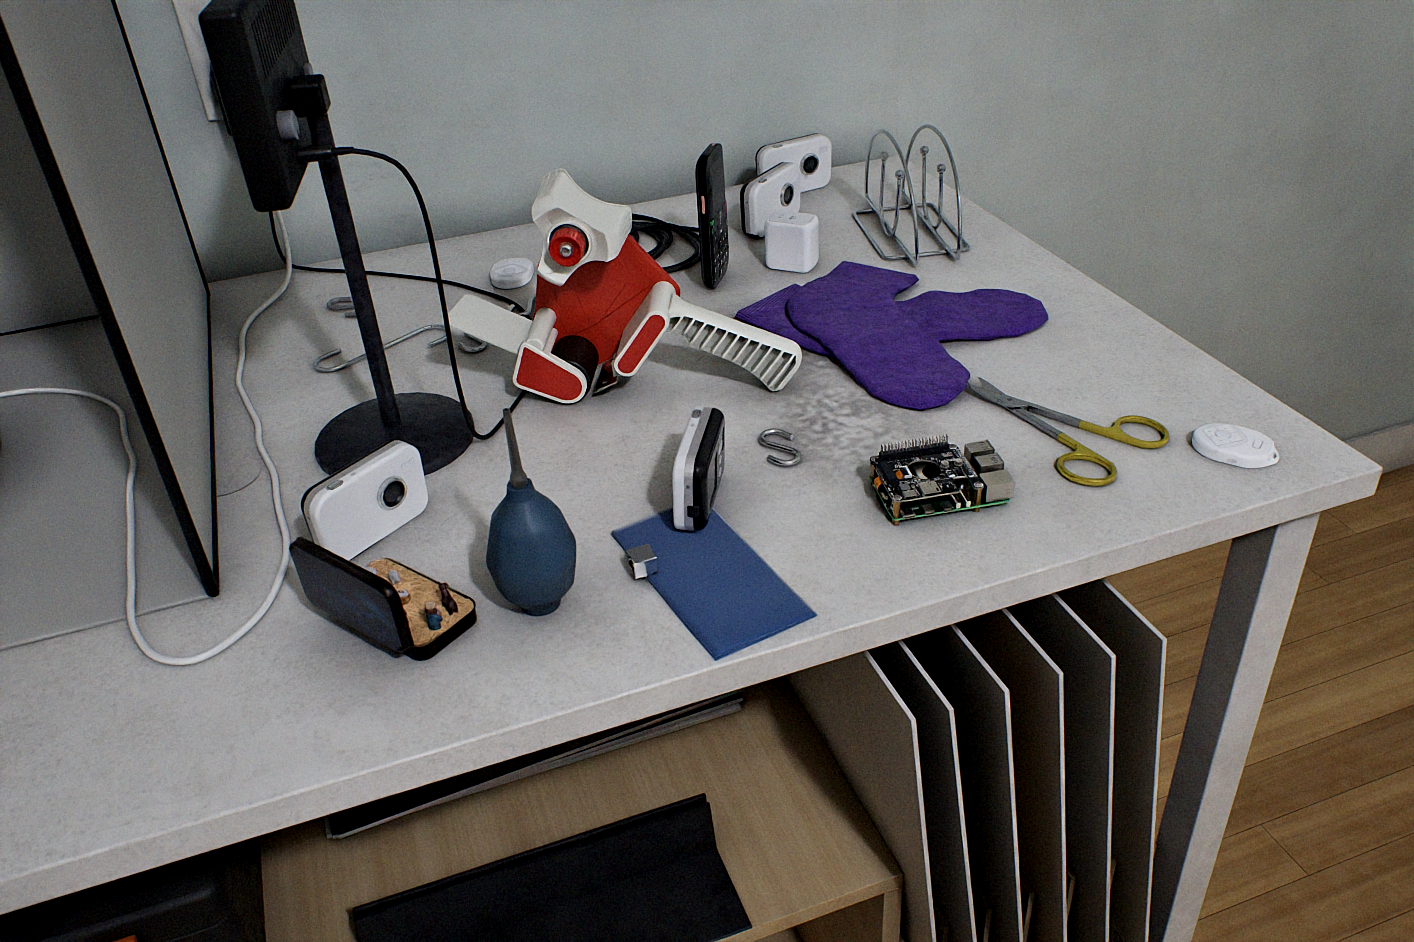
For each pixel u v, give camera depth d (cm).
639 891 99.0
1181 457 85.3
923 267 113.9
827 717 107.1
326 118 78.0
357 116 118.1
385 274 118.3
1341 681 169.3
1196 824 106.8
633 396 96.4
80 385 102.1
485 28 118.0
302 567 71.9
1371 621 179.2
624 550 79.6
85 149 71.4
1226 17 148.6
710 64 128.1
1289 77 157.2
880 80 136.3
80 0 83.8
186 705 69.4
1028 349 99.6
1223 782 104.5
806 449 88.6
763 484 85.2
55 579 79.6
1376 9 156.3
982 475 81.2
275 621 75.3
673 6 123.4
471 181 125.6
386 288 116.1
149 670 72.1
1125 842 107.8
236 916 88.4
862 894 99.0
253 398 99.3
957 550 77.8
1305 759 157.9
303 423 95.5
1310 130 163.3
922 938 101.3
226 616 76.0
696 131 131.6
